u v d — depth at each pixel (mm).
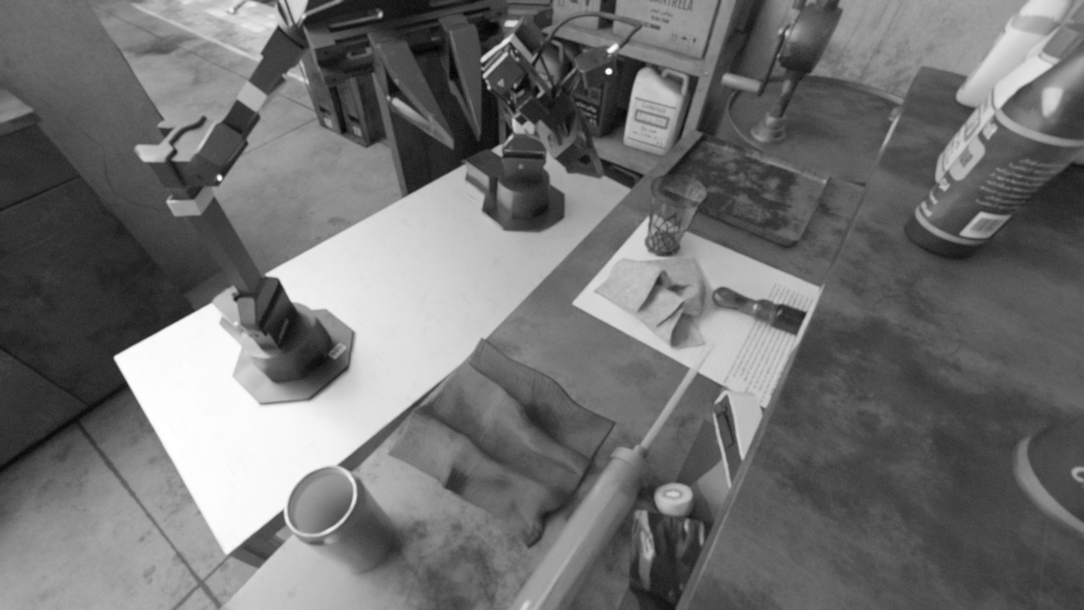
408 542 561
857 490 269
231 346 877
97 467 1525
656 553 537
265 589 529
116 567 1337
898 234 412
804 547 249
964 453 283
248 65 3492
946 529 255
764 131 1199
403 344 880
